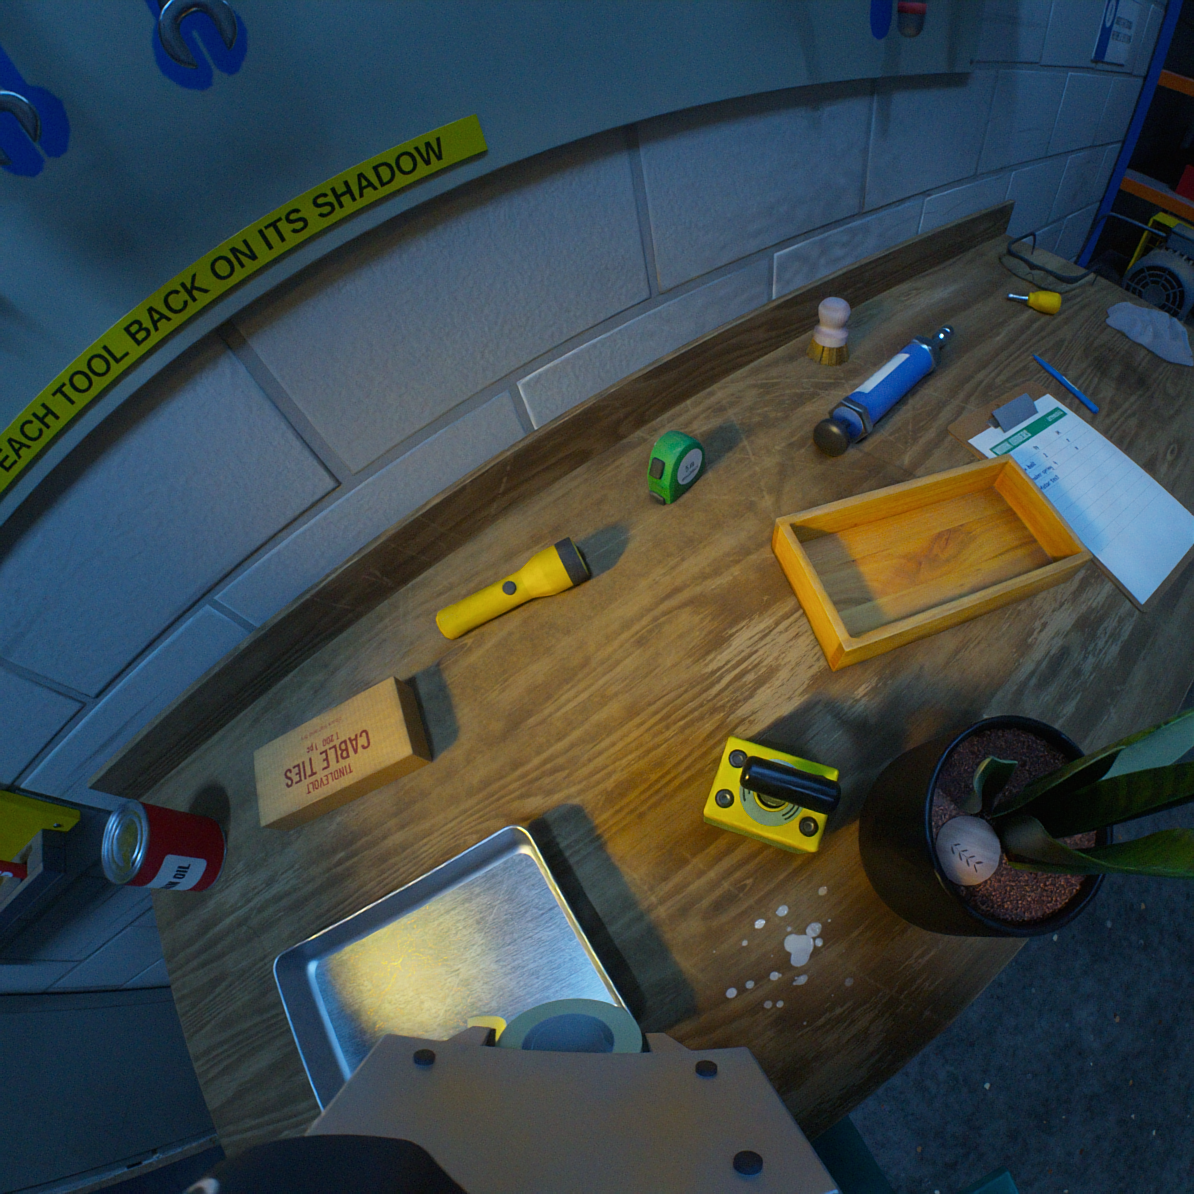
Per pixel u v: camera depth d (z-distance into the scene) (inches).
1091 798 7.29
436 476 20.58
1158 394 19.58
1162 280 25.78
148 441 12.21
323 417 15.75
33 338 7.93
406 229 12.86
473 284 15.50
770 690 17.11
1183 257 24.82
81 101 5.27
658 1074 4.03
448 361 17.17
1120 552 16.00
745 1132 3.05
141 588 15.00
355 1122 2.84
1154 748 6.72
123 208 7.57
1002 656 15.65
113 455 11.67
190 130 7.31
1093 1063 26.58
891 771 12.67
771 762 11.45
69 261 7.47
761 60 13.05
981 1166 25.25
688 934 13.87
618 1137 3.05
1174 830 3.92
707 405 24.77
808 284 23.99
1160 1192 17.16
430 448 19.42
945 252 27.99
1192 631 13.77
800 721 16.36
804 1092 10.81
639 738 17.27
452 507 21.37
